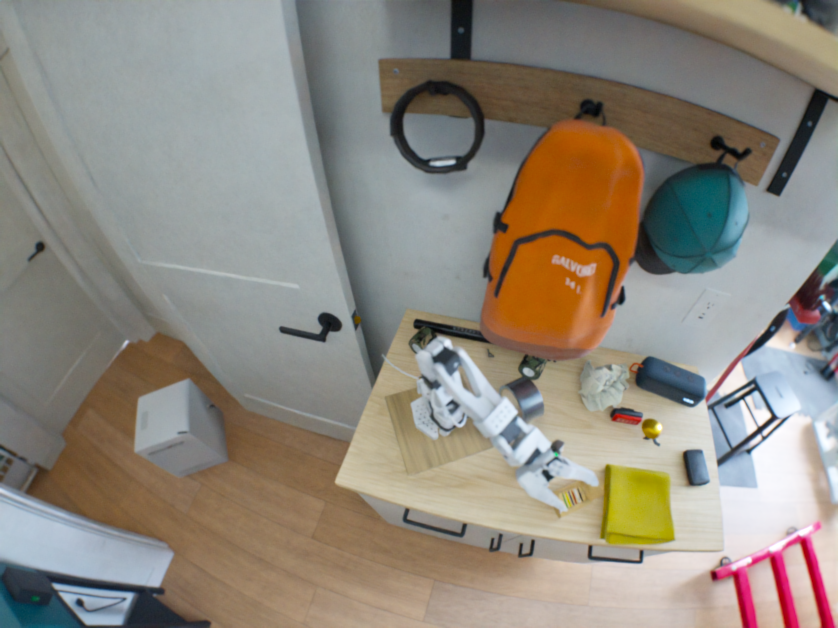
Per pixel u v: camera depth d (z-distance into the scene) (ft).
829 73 0.411
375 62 1.491
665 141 1.338
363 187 2.127
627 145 1.107
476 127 1.433
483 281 2.484
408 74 1.458
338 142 1.909
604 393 2.294
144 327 6.147
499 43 1.294
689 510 1.714
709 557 3.518
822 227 1.277
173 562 3.517
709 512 1.680
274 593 3.475
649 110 1.261
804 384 5.325
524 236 1.526
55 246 3.997
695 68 1.073
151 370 5.791
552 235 1.500
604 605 3.345
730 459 4.498
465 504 1.867
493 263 1.761
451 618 3.389
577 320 1.730
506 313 1.819
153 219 2.176
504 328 1.916
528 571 3.765
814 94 0.849
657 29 1.017
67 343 4.699
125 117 1.477
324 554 3.905
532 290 1.714
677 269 1.527
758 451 4.521
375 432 2.181
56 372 4.464
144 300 5.455
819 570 2.575
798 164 1.133
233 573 3.577
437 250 2.379
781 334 6.379
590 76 1.257
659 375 2.178
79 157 1.746
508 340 2.034
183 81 1.289
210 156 1.649
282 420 5.118
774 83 0.936
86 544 2.219
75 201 3.626
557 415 2.250
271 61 1.168
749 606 2.607
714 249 1.286
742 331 2.064
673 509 1.736
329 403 4.013
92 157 1.762
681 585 3.335
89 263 4.551
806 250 1.425
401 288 2.777
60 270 4.329
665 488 1.766
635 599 3.331
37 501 1.857
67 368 4.727
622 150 1.113
